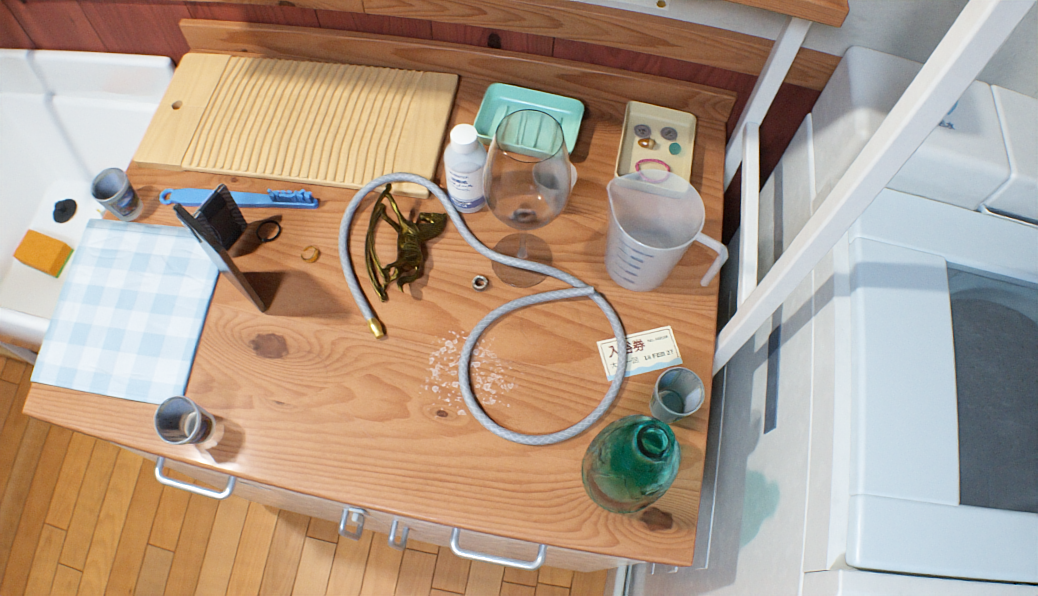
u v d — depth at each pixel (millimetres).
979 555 474
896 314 558
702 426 690
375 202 785
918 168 597
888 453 508
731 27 727
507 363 712
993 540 479
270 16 826
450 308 734
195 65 850
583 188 800
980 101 604
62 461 1468
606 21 738
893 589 464
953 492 495
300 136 805
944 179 600
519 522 647
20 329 884
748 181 741
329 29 831
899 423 519
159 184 791
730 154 842
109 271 737
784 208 778
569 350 719
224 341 712
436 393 697
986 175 578
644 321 735
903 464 505
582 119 841
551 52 814
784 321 717
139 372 689
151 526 1422
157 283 732
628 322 734
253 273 745
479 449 675
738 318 674
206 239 577
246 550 1413
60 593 1344
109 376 686
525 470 668
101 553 1389
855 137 591
